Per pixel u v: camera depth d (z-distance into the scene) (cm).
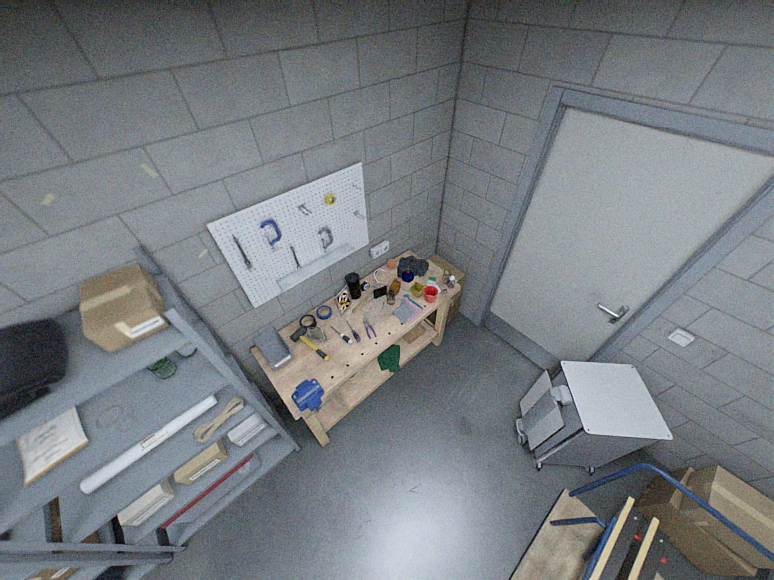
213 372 141.3
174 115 109.2
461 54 184.2
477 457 232.1
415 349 269.3
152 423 126.2
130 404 131.8
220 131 121.3
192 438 157.1
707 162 133.0
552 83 156.5
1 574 124.3
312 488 220.5
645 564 137.4
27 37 80.8
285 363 192.2
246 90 119.6
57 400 96.1
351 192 182.1
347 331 208.7
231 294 167.5
